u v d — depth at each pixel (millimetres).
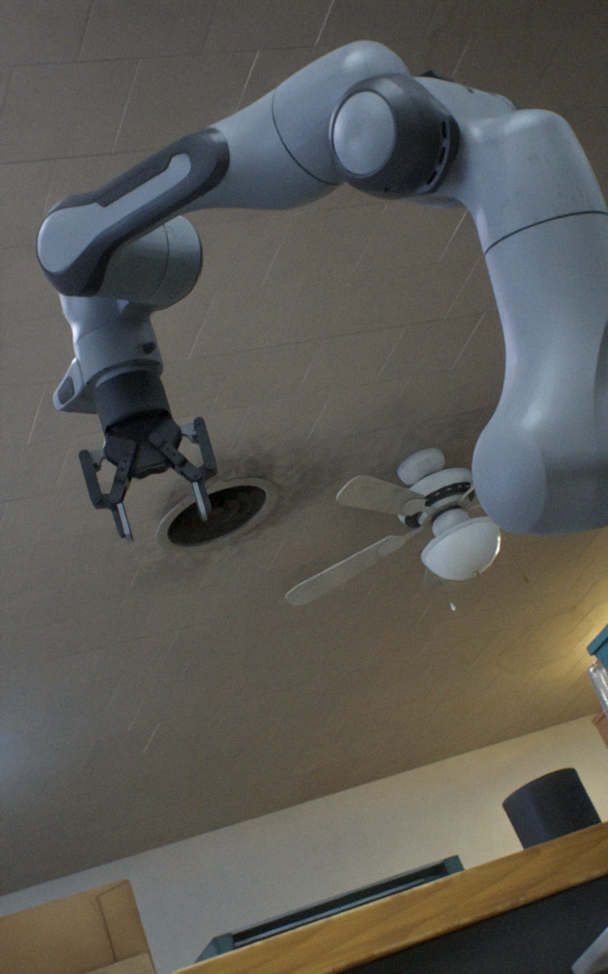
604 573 8057
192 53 3806
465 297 5256
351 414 5605
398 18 3997
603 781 9937
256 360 5058
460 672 8432
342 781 9198
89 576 5819
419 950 1324
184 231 1739
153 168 1603
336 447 5765
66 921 1498
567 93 4548
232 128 1579
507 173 1384
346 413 5584
